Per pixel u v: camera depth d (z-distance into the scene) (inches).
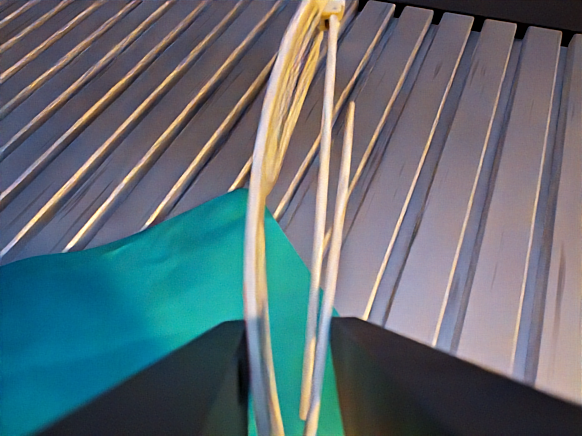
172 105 12.04
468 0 13.49
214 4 15.21
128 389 2.05
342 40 14.23
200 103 12.45
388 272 9.07
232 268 8.32
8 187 10.56
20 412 6.17
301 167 10.37
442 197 9.56
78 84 13.04
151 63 13.83
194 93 12.30
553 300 7.99
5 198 10.51
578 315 7.79
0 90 12.96
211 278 8.15
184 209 9.81
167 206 10.14
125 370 6.52
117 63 13.42
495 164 10.22
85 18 15.59
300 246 9.03
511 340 7.60
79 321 7.19
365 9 14.40
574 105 11.04
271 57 13.10
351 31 13.67
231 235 8.83
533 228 9.49
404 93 12.45
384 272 9.07
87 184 10.46
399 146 10.56
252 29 14.10
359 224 9.27
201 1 15.39
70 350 6.80
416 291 8.27
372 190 9.80
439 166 10.10
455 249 8.76
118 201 10.45
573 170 9.78
